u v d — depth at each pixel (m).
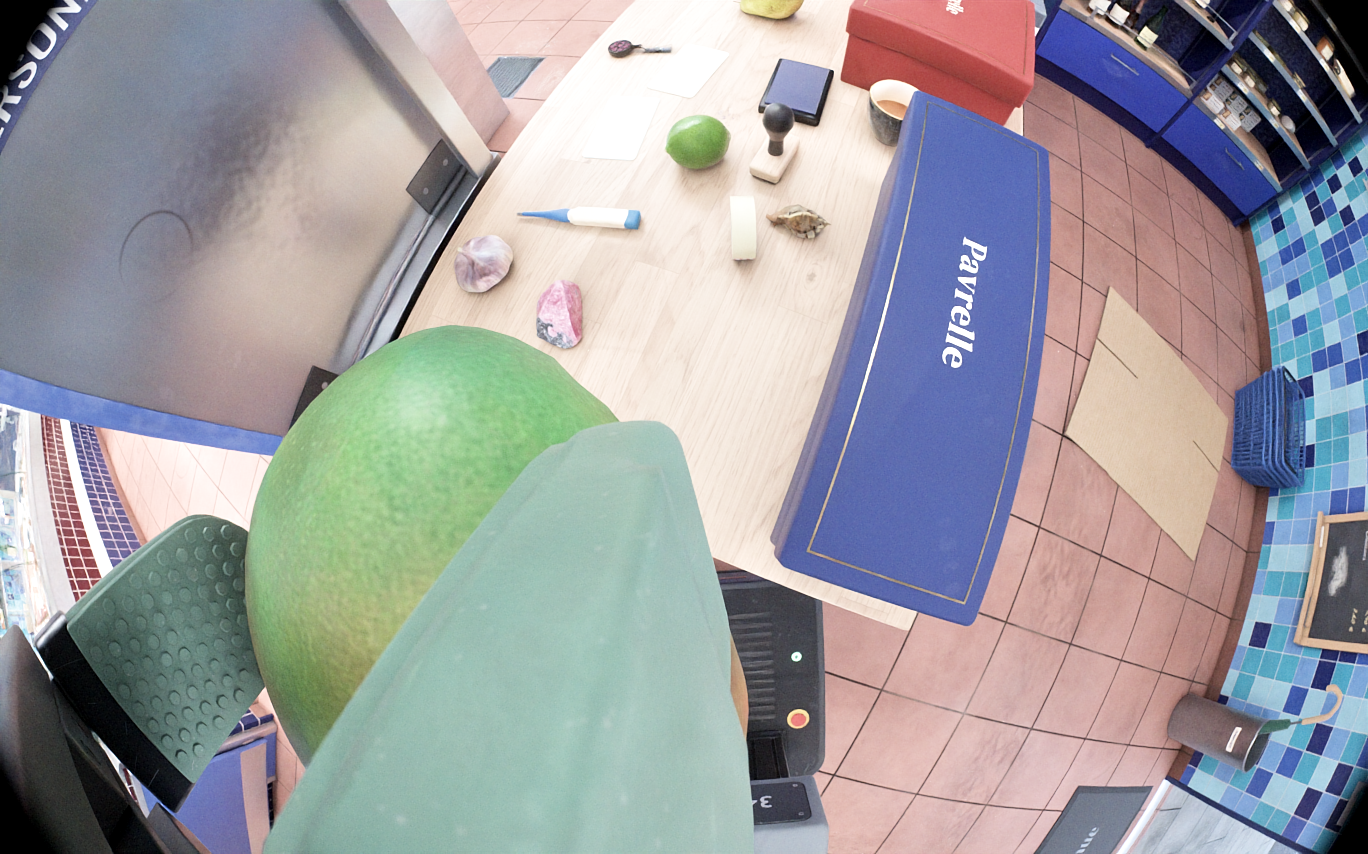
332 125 0.261
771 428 0.370
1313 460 0.655
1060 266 1.240
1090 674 1.027
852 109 0.414
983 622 1.108
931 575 0.225
